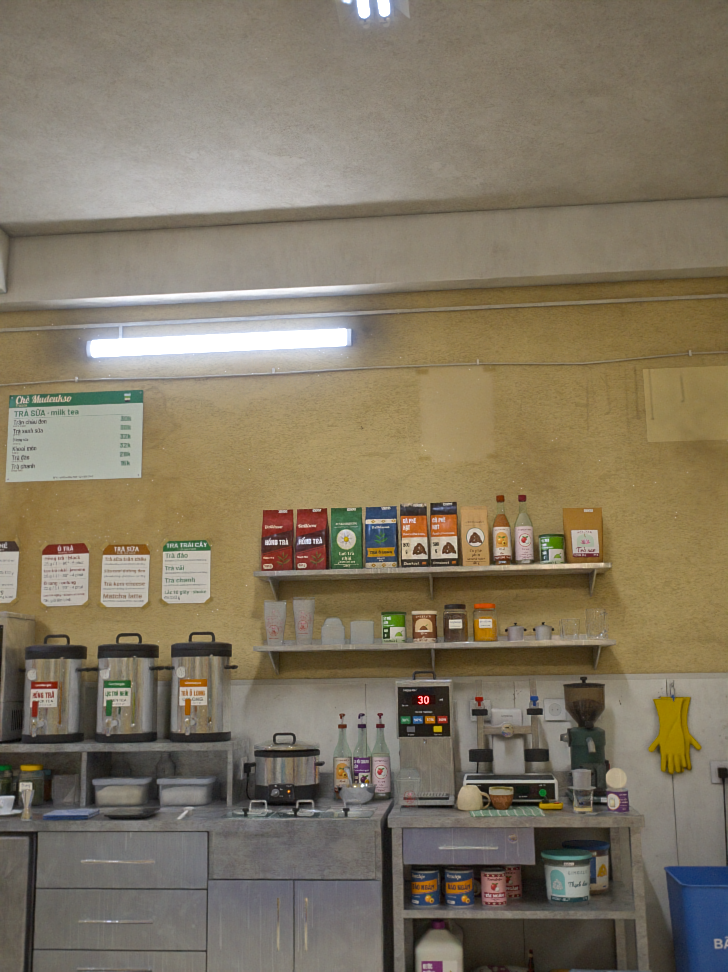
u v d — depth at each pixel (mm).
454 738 4228
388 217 4544
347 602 4381
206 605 4437
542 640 4095
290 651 4288
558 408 4441
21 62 3386
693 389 4398
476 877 3740
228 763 3997
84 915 3579
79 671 4210
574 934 4052
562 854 3635
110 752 4324
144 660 4151
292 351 4603
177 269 4597
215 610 4430
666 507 4322
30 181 4188
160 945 3537
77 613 4486
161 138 3872
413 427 4488
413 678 4011
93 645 4454
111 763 4331
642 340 4458
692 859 4059
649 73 3501
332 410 4537
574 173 4189
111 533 4535
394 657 4321
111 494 4566
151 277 4602
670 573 4273
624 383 4432
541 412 4445
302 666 4352
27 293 4647
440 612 4336
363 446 4494
